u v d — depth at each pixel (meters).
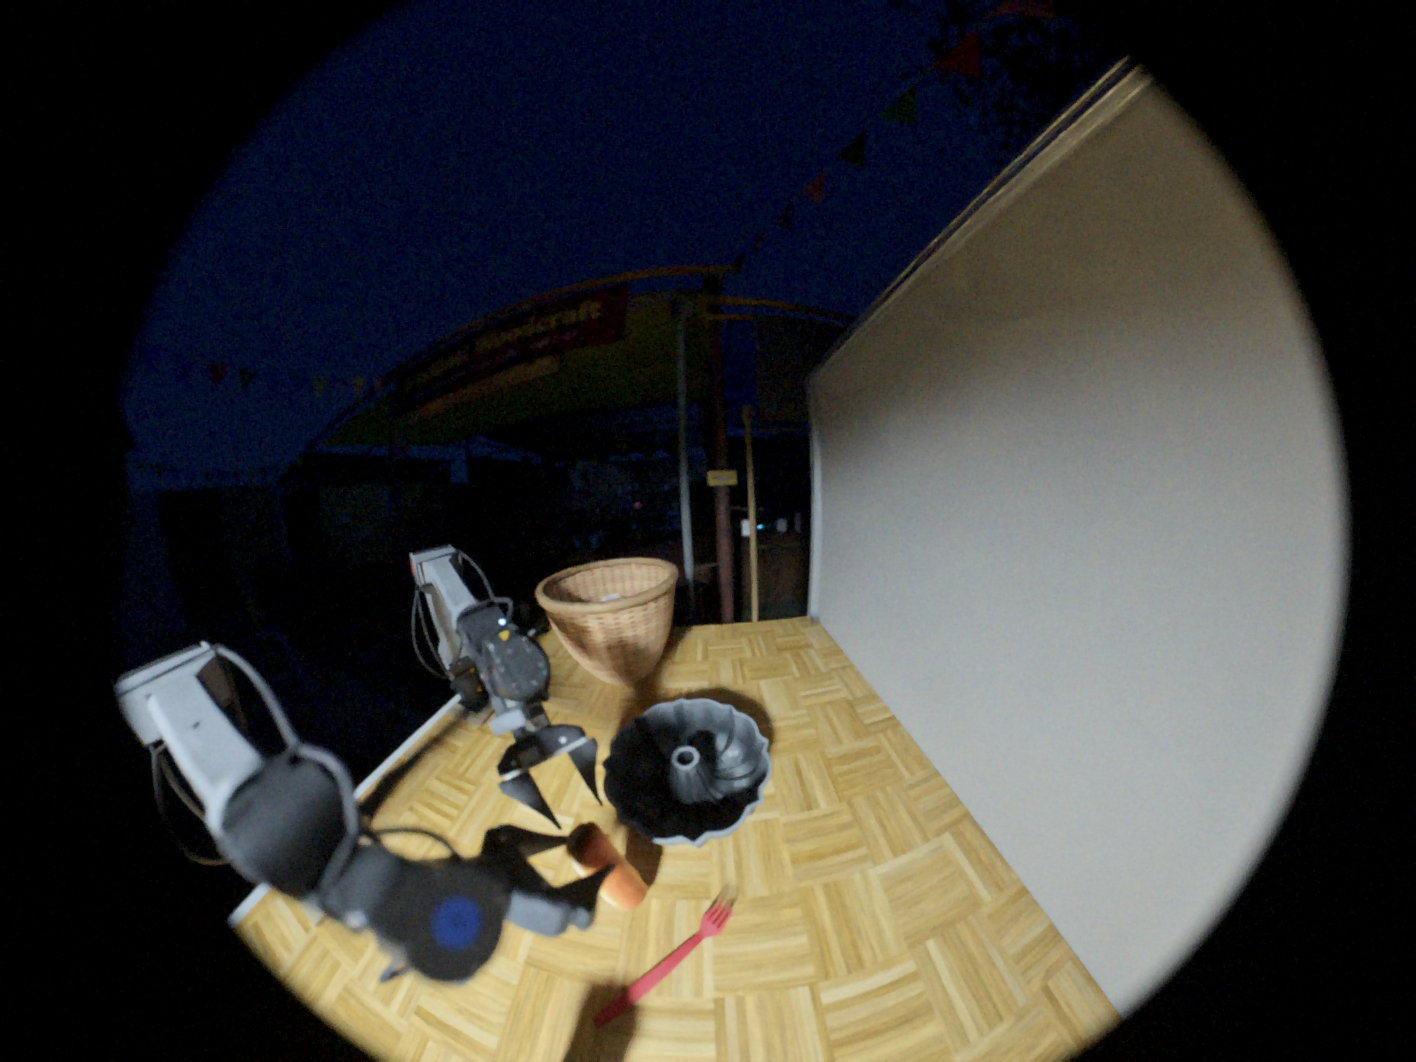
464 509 4.482
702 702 0.417
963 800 0.179
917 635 0.373
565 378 2.311
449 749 0.256
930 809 0.193
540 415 3.477
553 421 5.394
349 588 1.515
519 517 3.753
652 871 0.166
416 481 3.252
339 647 0.943
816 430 0.761
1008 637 0.195
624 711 0.477
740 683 0.578
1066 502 0.128
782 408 1.324
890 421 0.421
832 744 0.370
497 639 0.191
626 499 8.923
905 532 0.416
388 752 0.387
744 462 5.249
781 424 5.072
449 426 2.473
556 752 0.198
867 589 0.552
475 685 0.387
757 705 0.500
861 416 0.519
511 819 0.185
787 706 0.488
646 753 0.356
